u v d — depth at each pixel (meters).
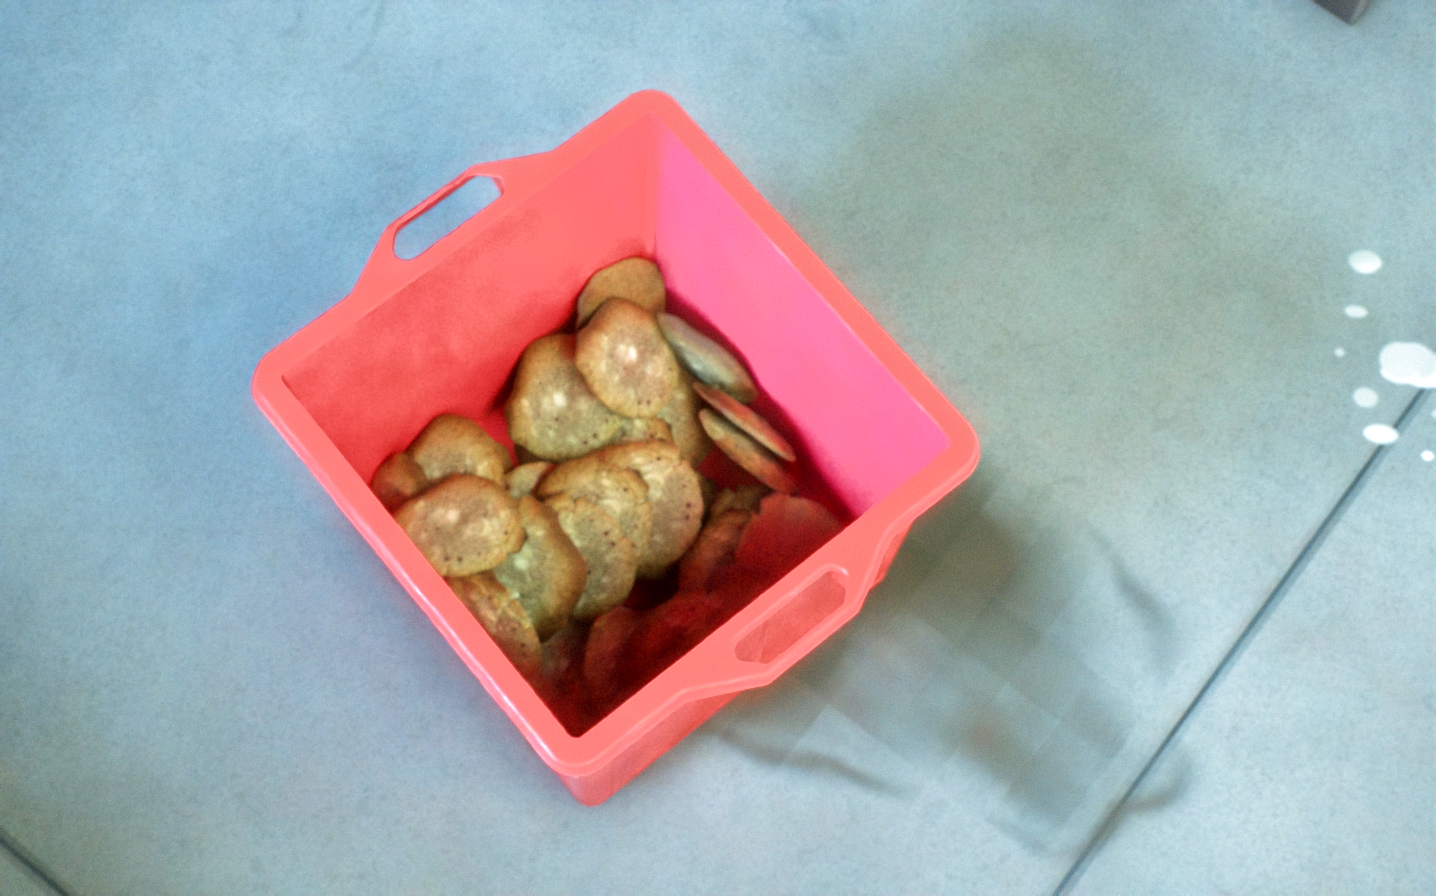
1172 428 1.959
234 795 1.838
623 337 1.871
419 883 1.817
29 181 2.015
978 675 1.883
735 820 1.839
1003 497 1.935
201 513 1.916
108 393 1.950
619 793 1.844
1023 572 1.911
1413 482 1.947
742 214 1.697
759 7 2.088
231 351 1.965
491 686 1.575
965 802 1.848
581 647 1.838
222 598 1.892
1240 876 1.832
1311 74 2.076
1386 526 1.933
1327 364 1.981
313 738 1.854
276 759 1.848
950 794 1.849
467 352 1.823
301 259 1.995
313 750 1.851
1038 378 1.972
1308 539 1.931
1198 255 2.014
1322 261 2.014
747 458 1.843
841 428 1.796
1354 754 1.867
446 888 1.816
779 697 1.872
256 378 1.640
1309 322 1.994
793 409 1.859
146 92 2.046
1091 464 1.946
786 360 1.805
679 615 1.768
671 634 1.773
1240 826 1.846
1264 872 1.834
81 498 1.918
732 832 1.836
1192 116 2.059
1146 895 1.826
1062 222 2.022
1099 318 1.992
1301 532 1.930
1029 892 1.824
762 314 1.787
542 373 1.880
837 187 2.029
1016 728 1.867
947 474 1.626
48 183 2.014
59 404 1.946
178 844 1.824
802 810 1.843
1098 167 2.040
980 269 2.005
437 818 1.835
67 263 1.989
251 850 1.823
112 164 2.022
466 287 1.736
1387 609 1.909
